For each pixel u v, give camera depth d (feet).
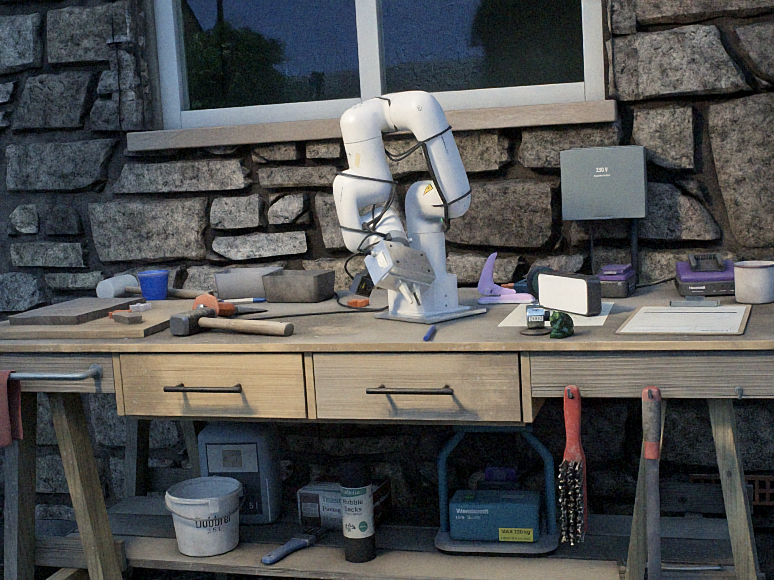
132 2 10.003
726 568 7.307
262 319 8.019
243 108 10.206
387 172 7.275
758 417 8.909
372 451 9.866
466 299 8.424
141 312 8.346
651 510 6.279
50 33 10.176
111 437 10.679
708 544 7.755
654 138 8.805
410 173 9.437
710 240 8.841
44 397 10.817
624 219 8.912
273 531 8.580
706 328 6.502
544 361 6.543
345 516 7.814
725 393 6.269
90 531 7.844
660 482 8.720
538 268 8.192
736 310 7.077
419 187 7.501
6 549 8.081
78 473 7.800
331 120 9.399
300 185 9.719
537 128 9.032
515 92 9.473
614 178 8.525
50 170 10.366
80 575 8.220
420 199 7.451
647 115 8.804
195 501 7.972
